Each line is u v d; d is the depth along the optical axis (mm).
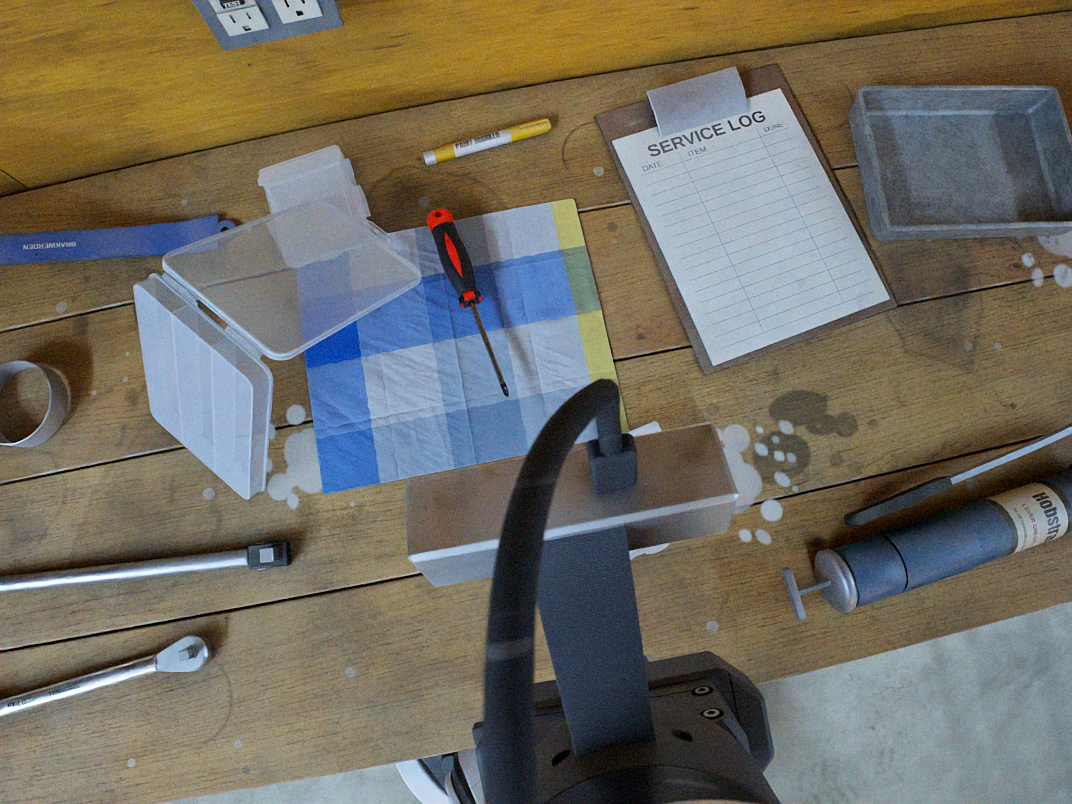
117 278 653
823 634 583
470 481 174
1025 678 1432
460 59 640
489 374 630
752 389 628
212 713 568
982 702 1422
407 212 666
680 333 640
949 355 636
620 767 151
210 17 467
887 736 1409
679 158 673
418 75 650
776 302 641
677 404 626
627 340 639
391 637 583
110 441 618
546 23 615
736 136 678
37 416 623
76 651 578
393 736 565
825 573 566
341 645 581
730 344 632
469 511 169
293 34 502
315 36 570
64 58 525
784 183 667
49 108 575
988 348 637
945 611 586
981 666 1438
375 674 576
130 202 670
